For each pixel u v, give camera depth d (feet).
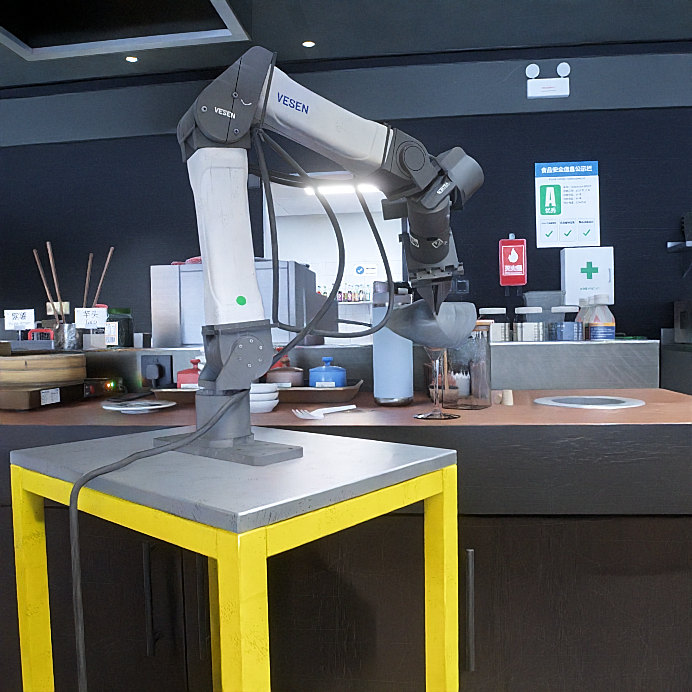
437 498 2.273
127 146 14.392
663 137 13.013
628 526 3.237
